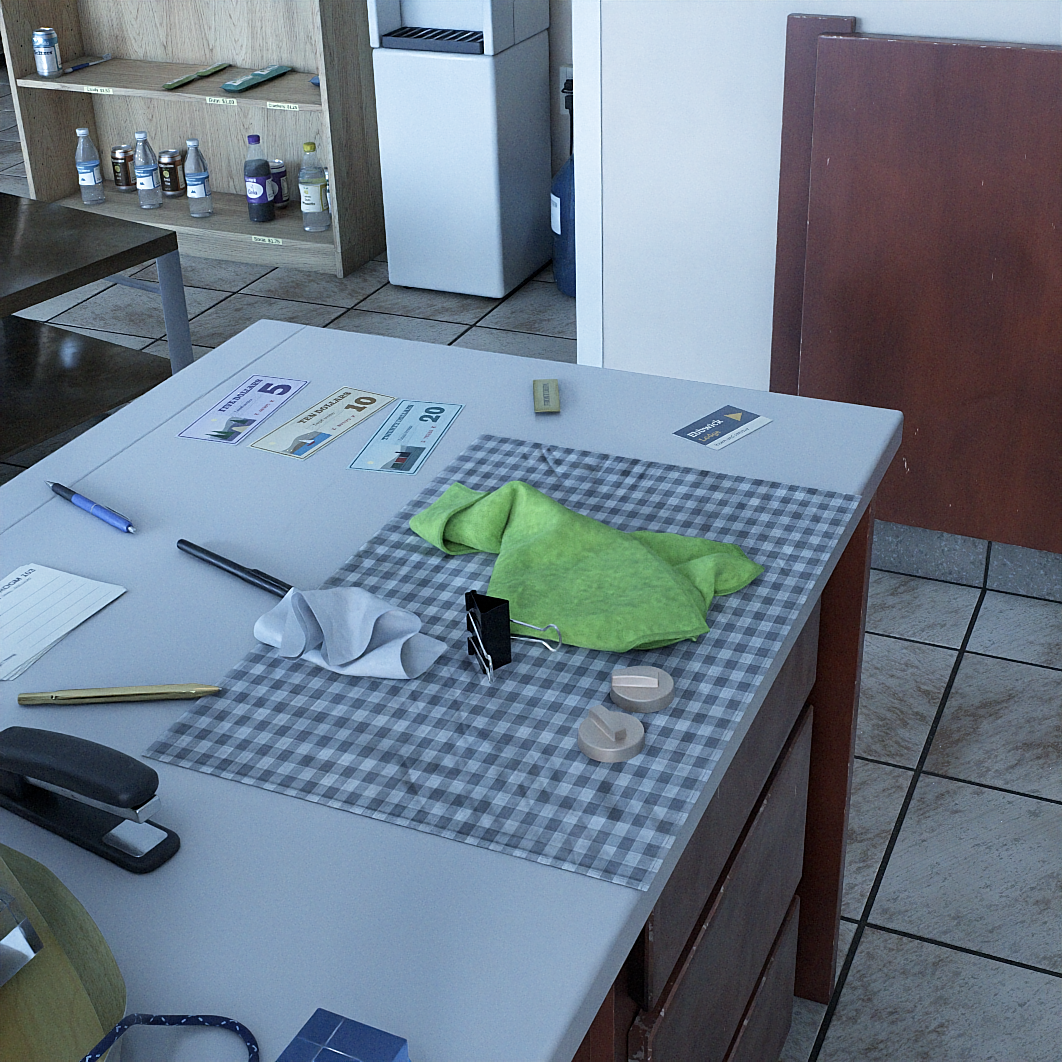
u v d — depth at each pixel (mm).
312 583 1267
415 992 876
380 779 1041
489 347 3691
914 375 2517
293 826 1003
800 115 2431
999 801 2199
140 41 4409
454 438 1494
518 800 1018
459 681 1137
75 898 902
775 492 1378
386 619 1176
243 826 1005
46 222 3150
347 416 1542
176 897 948
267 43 4250
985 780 2240
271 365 1661
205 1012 867
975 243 2381
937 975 1915
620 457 1446
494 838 986
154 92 4108
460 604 1230
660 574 1214
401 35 3815
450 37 3705
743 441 1472
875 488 1445
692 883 1179
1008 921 1993
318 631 1146
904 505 2626
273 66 4219
